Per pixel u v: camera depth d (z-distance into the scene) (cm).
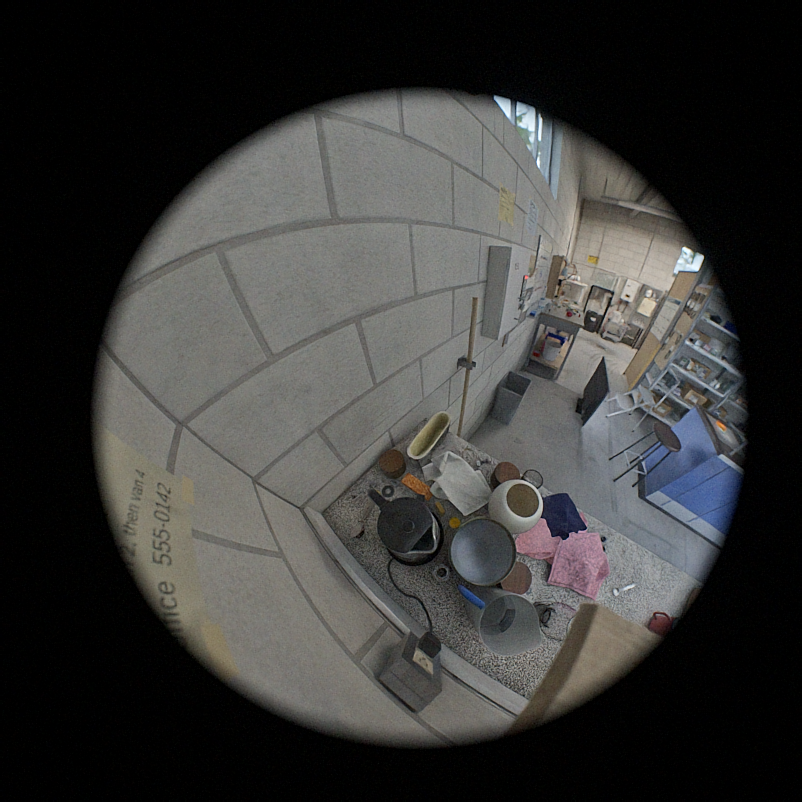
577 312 209.5
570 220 172.0
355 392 46.7
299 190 15.0
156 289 8.9
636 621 20.0
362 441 57.7
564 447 162.3
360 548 47.8
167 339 12.6
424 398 76.0
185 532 9.4
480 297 72.2
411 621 32.1
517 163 39.8
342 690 8.1
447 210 35.9
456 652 27.4
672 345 115.3
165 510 8.5
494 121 21.5
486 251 58.6
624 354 304.1
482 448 172.0
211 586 8.3
